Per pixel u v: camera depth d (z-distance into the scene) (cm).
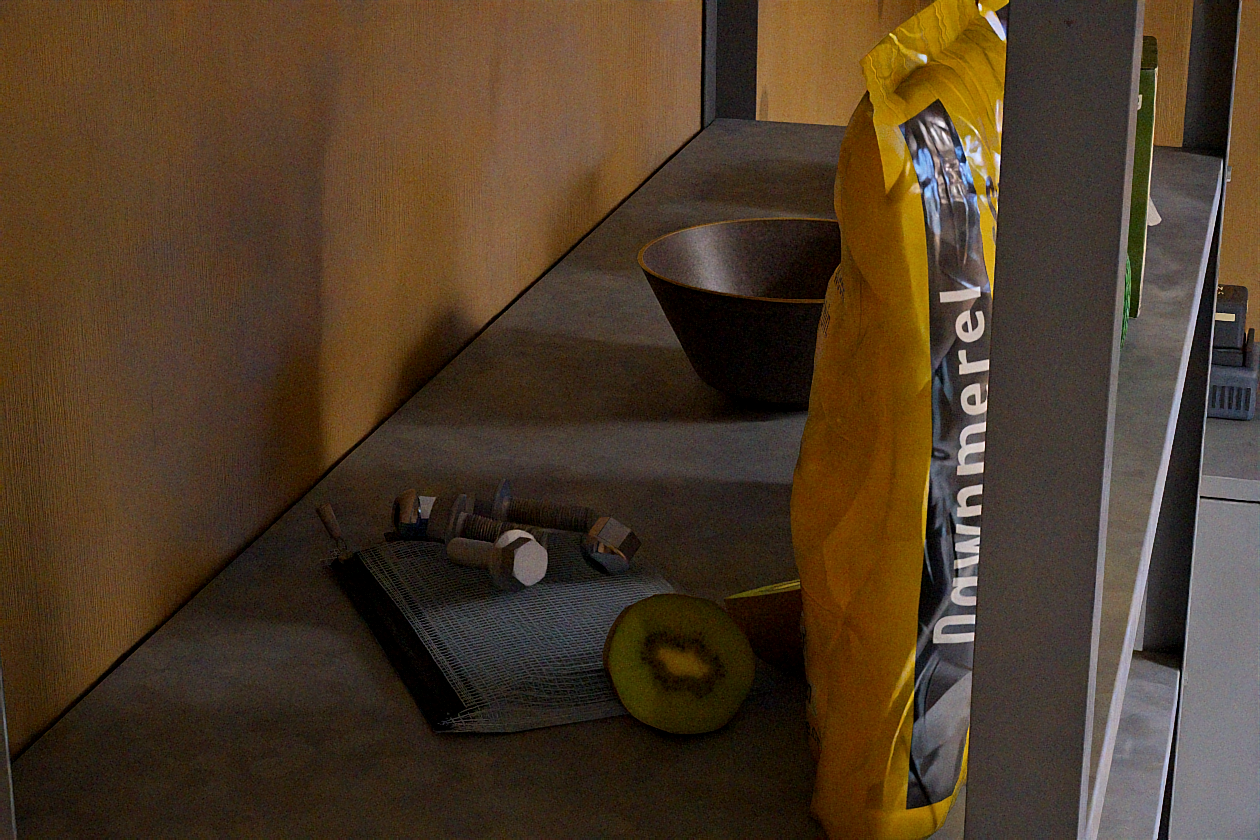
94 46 95.2
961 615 84.7
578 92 160.2
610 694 98.5
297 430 118.8
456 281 139.8
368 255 125.9
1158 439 126.7
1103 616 105.9
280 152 113.7
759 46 212.7
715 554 112.1
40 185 92.1
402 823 88.6
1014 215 70.5
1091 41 68.4
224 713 96.8
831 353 85.1
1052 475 72.7
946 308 80.7
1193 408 194.4
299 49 114.8
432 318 136.4
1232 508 255.5
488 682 99.5
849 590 84.6
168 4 101.1
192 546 108.3
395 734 95.2
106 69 96.4
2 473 91.3
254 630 104.1
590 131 163.8
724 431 127.6
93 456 98.3
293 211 115.9
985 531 73.8
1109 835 172.9
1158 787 179.6
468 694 96.5
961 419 81.9
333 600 107.1
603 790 91.0
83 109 94.8
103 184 97.0
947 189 80.4
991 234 82.7
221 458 110.4
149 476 103.4
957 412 81.8
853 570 84.2
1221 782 265.5
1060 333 71.2
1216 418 271.6
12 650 93.3
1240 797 265.5
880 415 81.7
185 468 106.8
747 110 196.1
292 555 111.8
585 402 131.8
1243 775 264.6
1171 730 189.1
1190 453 195.6
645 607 94.4
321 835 87.7
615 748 94.1
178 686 99.0
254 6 109.4
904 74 82.2
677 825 88.5
